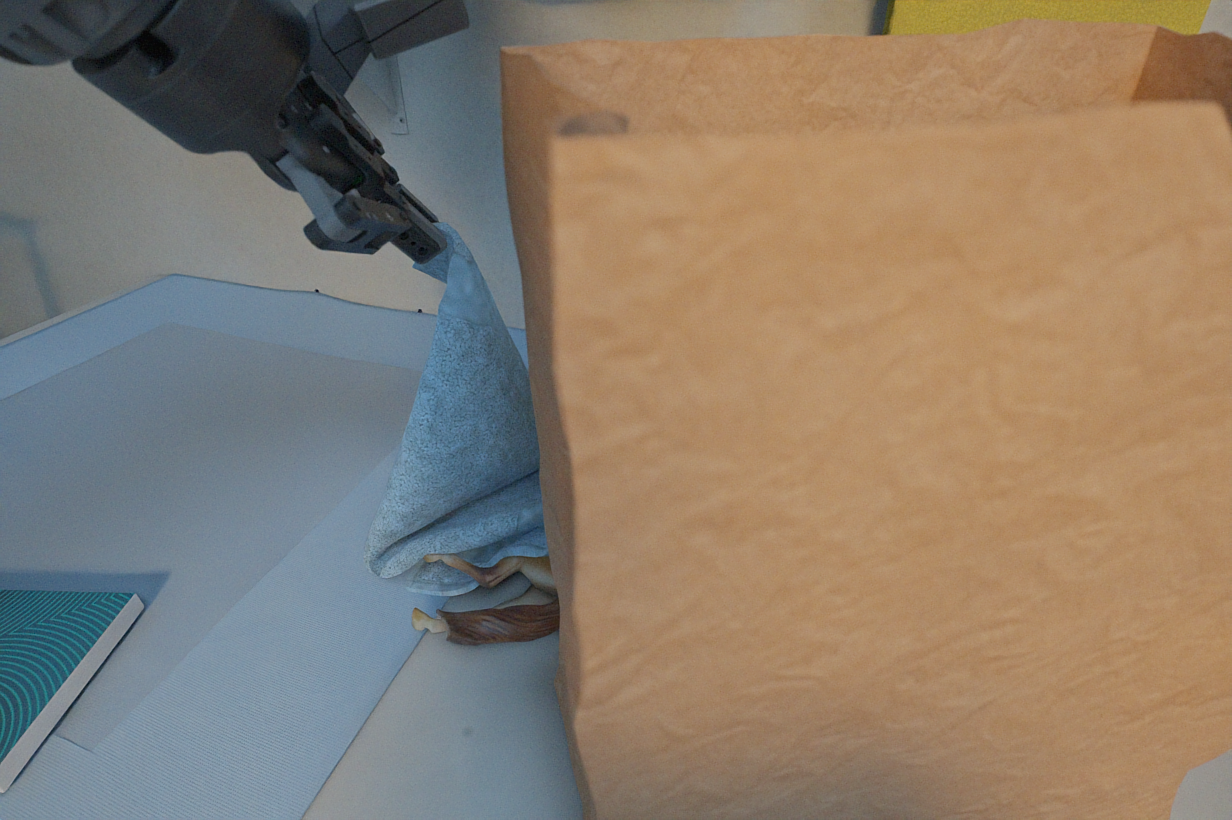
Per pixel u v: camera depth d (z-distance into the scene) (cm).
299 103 28.3
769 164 9.3
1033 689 20.0
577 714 16.1
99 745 37.7
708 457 12.2
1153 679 21.0
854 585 15.1
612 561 13.4
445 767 36.6
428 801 35.0
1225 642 20.1
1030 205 10.5
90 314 88.9
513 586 47.7
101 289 110.7
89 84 88.0
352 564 49.5
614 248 9.6
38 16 19.1
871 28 53.9
